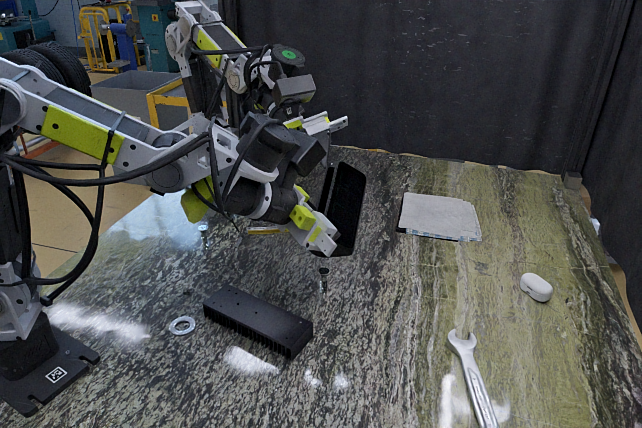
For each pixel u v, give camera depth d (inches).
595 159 46.48
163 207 43.60
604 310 31.70
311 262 36.34
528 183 49.08
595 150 46.58
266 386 26.01
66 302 31.79
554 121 48.90
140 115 111.01
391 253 37.53
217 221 41.51
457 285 34.04
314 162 24.68
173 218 41.87
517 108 49.34
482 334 29.70
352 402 25.15
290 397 25.39
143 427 23.56
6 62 19.69
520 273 35.36
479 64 48.27
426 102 51.72
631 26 40.62
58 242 98.83
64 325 29.84
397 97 52.20
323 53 52.33
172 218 41.87
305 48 53.00
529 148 50.53
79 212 110.11
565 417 24.28
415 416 24.40
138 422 23.80
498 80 48.25
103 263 35.81
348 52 51.73
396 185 48.20
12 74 19.99
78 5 251.72
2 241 21.75
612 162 40.40
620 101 41.65
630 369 27.10
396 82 51.49
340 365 27.41
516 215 43.10
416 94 51.85
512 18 44.96
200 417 24.17
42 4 257.05
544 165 51.55
